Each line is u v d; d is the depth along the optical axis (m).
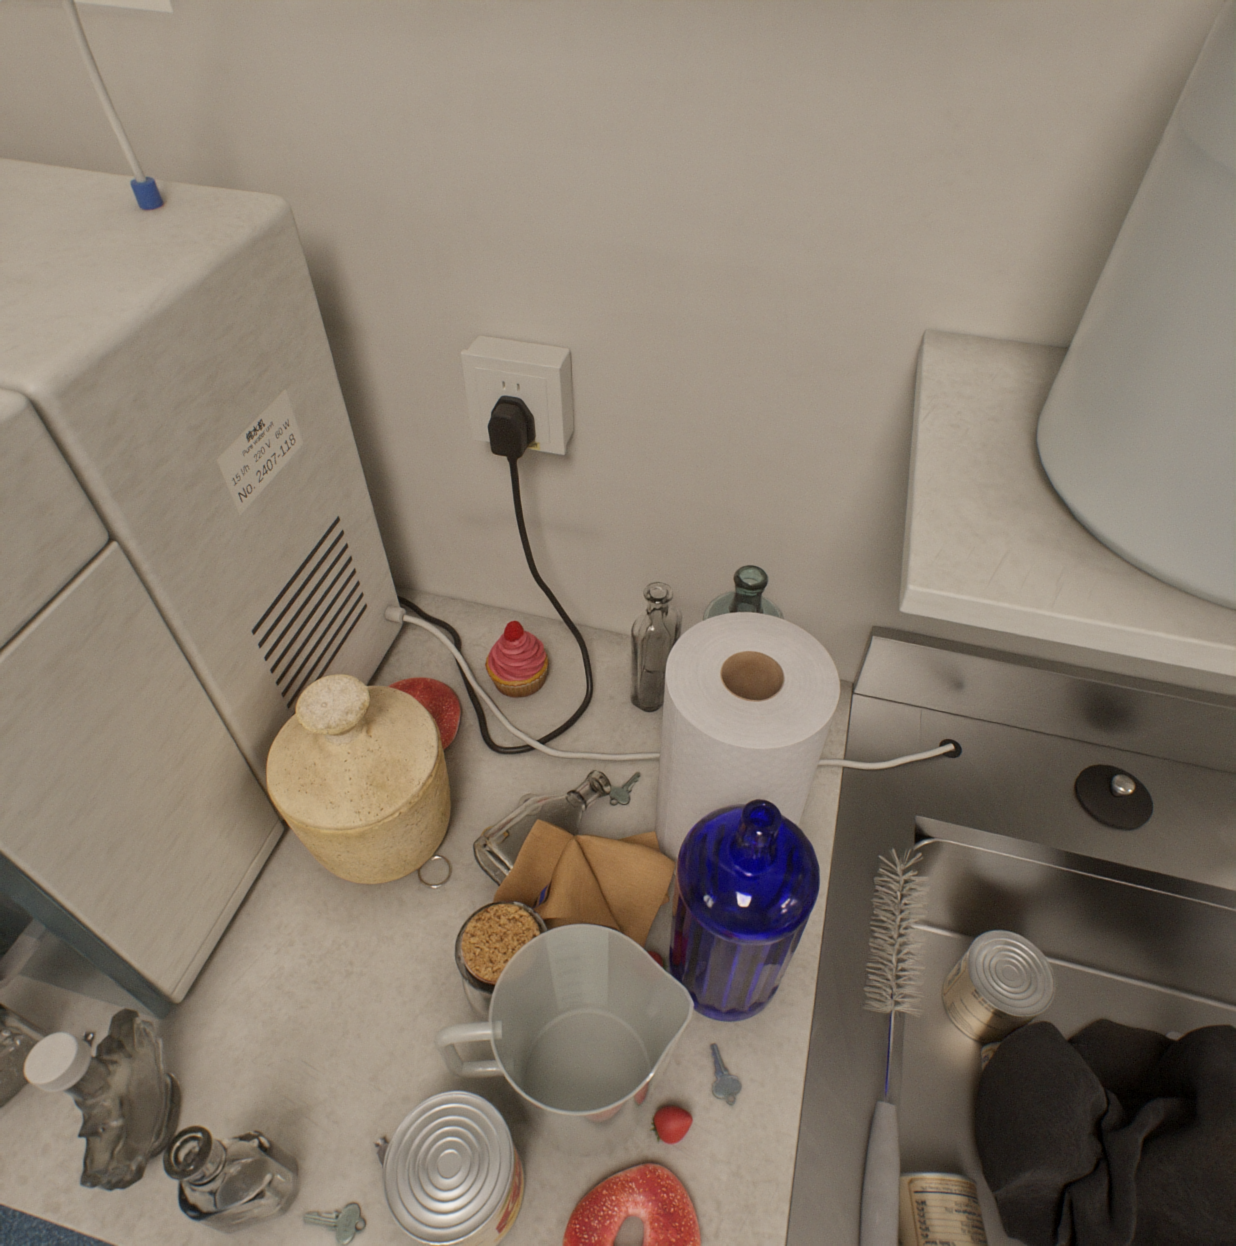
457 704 0.854
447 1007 0.677
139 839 0.580
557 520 0.852
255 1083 0.640
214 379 0.562
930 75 0.504
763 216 0.588
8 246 0.539
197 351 0.541
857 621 0.839
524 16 0.539
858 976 0.694
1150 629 0.415
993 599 0.429
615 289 0.657
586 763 0.832
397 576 0.987
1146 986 0.892
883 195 0.557
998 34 0.482
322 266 0.713
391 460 0.855
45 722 0.484
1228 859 0.764
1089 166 0.515
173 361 0.523
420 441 0.826
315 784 0.650
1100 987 0.892
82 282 0.508
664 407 0.722
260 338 0.598
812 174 0.560
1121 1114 0.751
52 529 0.462
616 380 0.716
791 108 0.536
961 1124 0.806
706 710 0.591
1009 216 0.546
